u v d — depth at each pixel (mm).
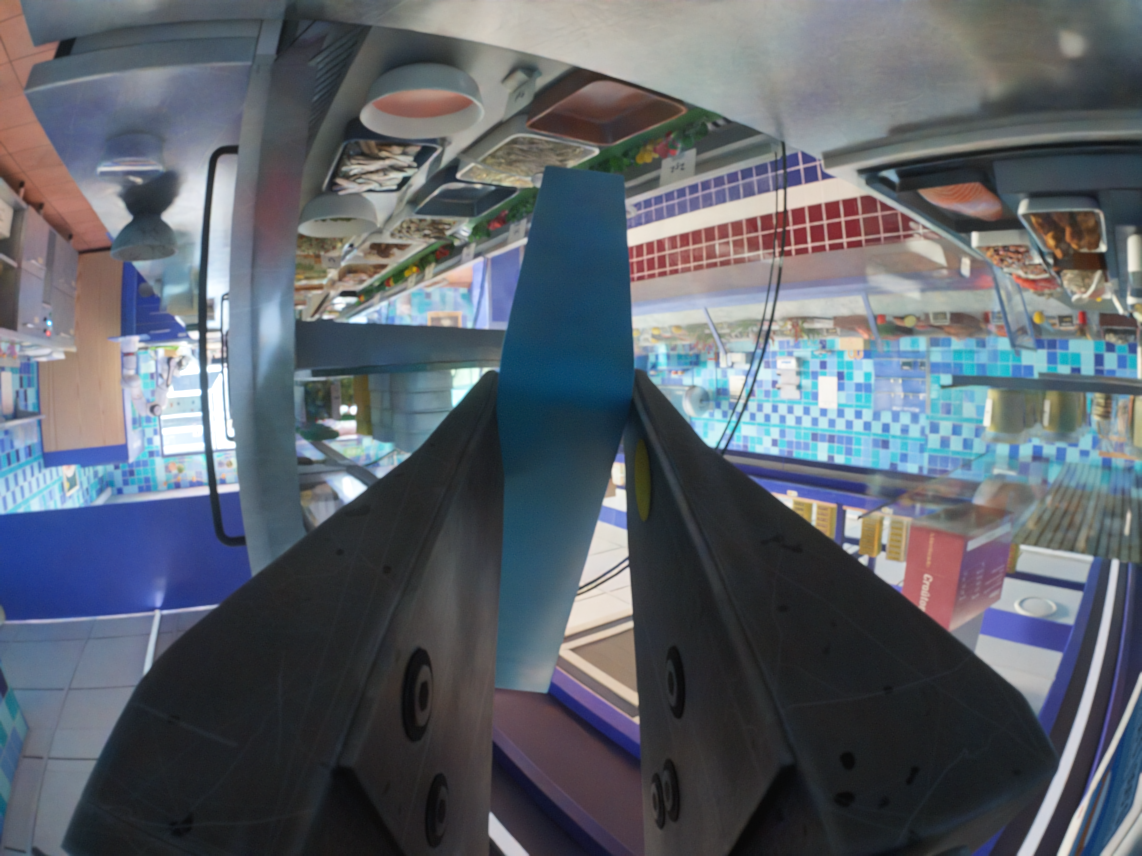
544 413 82
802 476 2865
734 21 438
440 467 62
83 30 249
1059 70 337
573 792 757
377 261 1832
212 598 2775
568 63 593
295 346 445
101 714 1491
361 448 7418
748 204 2734
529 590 123
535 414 82
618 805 720
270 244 419
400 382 798
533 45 500
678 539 56
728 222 2865
